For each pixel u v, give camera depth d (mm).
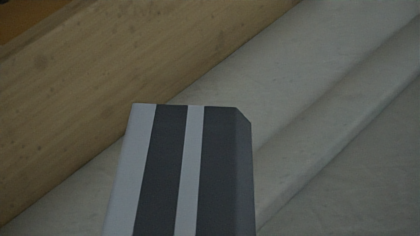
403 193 404
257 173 438
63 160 493
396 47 496
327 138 444
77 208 467
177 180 120
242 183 122
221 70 543
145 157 126
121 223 110
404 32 506
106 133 509
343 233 395
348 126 448
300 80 507
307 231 403
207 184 120
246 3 562
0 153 470
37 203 482
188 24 536
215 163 125
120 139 511
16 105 473
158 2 521
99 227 448
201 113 140
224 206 115
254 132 477
